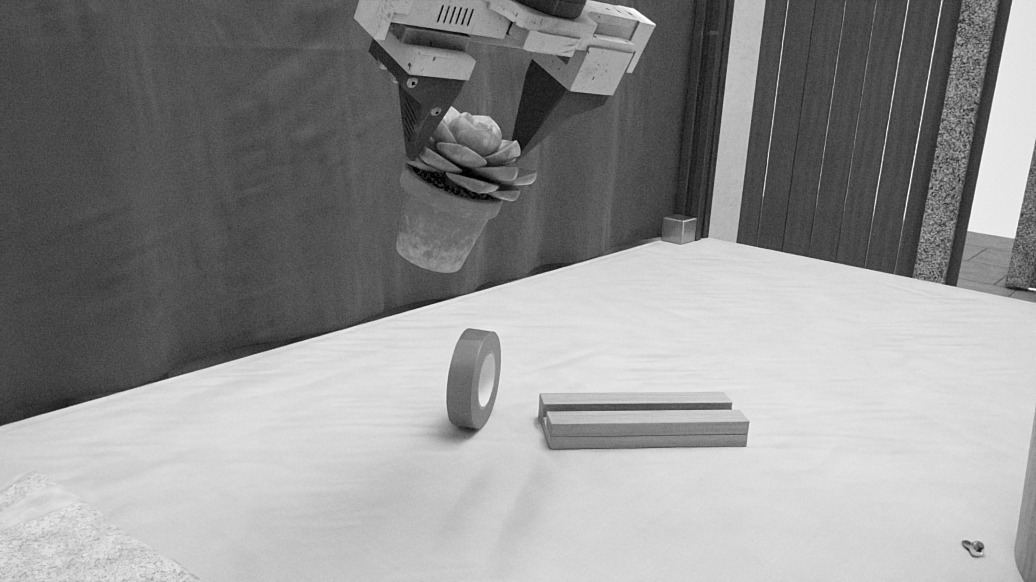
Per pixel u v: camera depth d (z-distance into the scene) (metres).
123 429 0.642
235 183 0.771
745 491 0.600
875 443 0.683
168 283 0.735
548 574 0.497
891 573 0.515
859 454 0.663
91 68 0.639
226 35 0.735
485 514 0.555
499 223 1.049
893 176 3.095
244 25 0.741
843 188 3.213
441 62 0.439
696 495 0.591
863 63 3.088
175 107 0.710
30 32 0.611
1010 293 4.154
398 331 0.876
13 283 0.642
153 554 0.457
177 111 0.713
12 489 0.536
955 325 0.988
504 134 1.021
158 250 0.717
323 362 0.787
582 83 0.509
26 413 0.910
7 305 0.642
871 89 3.086
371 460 0.616
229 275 0.789
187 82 0.715
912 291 1.118
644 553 0.522
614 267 1.159
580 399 0.683
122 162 0.668
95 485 0.565
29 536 0.479
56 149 0.639
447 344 0.847
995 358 0.888
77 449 0.610
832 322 0.976
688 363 0.830
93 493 0.556
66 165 0.645
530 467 0.617
